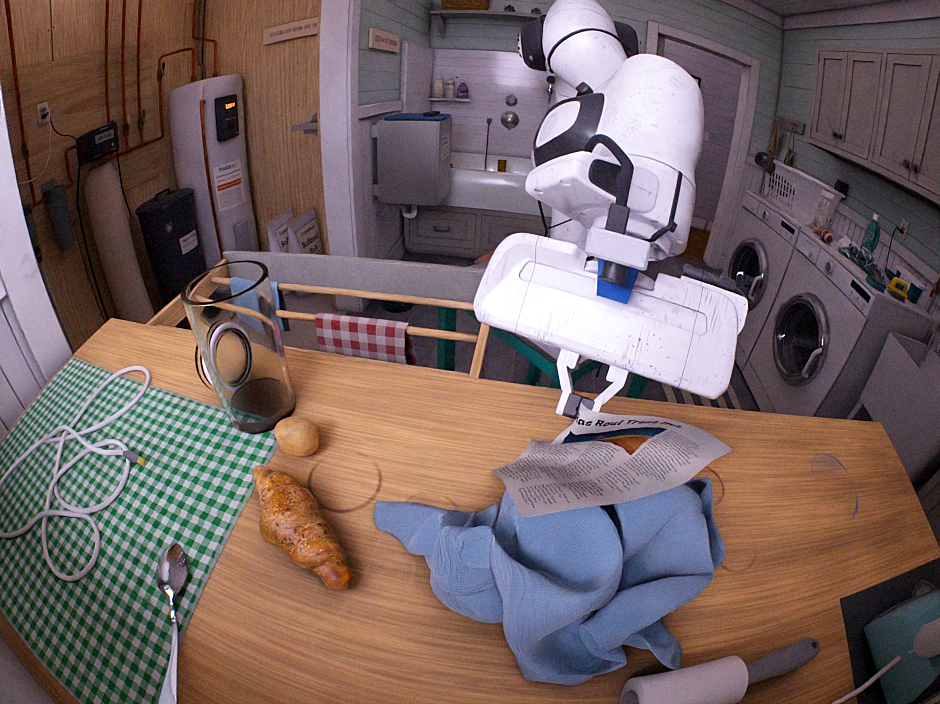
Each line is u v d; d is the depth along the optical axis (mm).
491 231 2811
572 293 284
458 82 2738
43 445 333
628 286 247
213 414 448
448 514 325
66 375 459
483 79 2747
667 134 242
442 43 2607
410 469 416
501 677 244
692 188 251
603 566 267
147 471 359
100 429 389
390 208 2598
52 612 166
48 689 101
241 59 1868
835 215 1775
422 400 502
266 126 2173
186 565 277
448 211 2769
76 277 1393
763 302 1852
